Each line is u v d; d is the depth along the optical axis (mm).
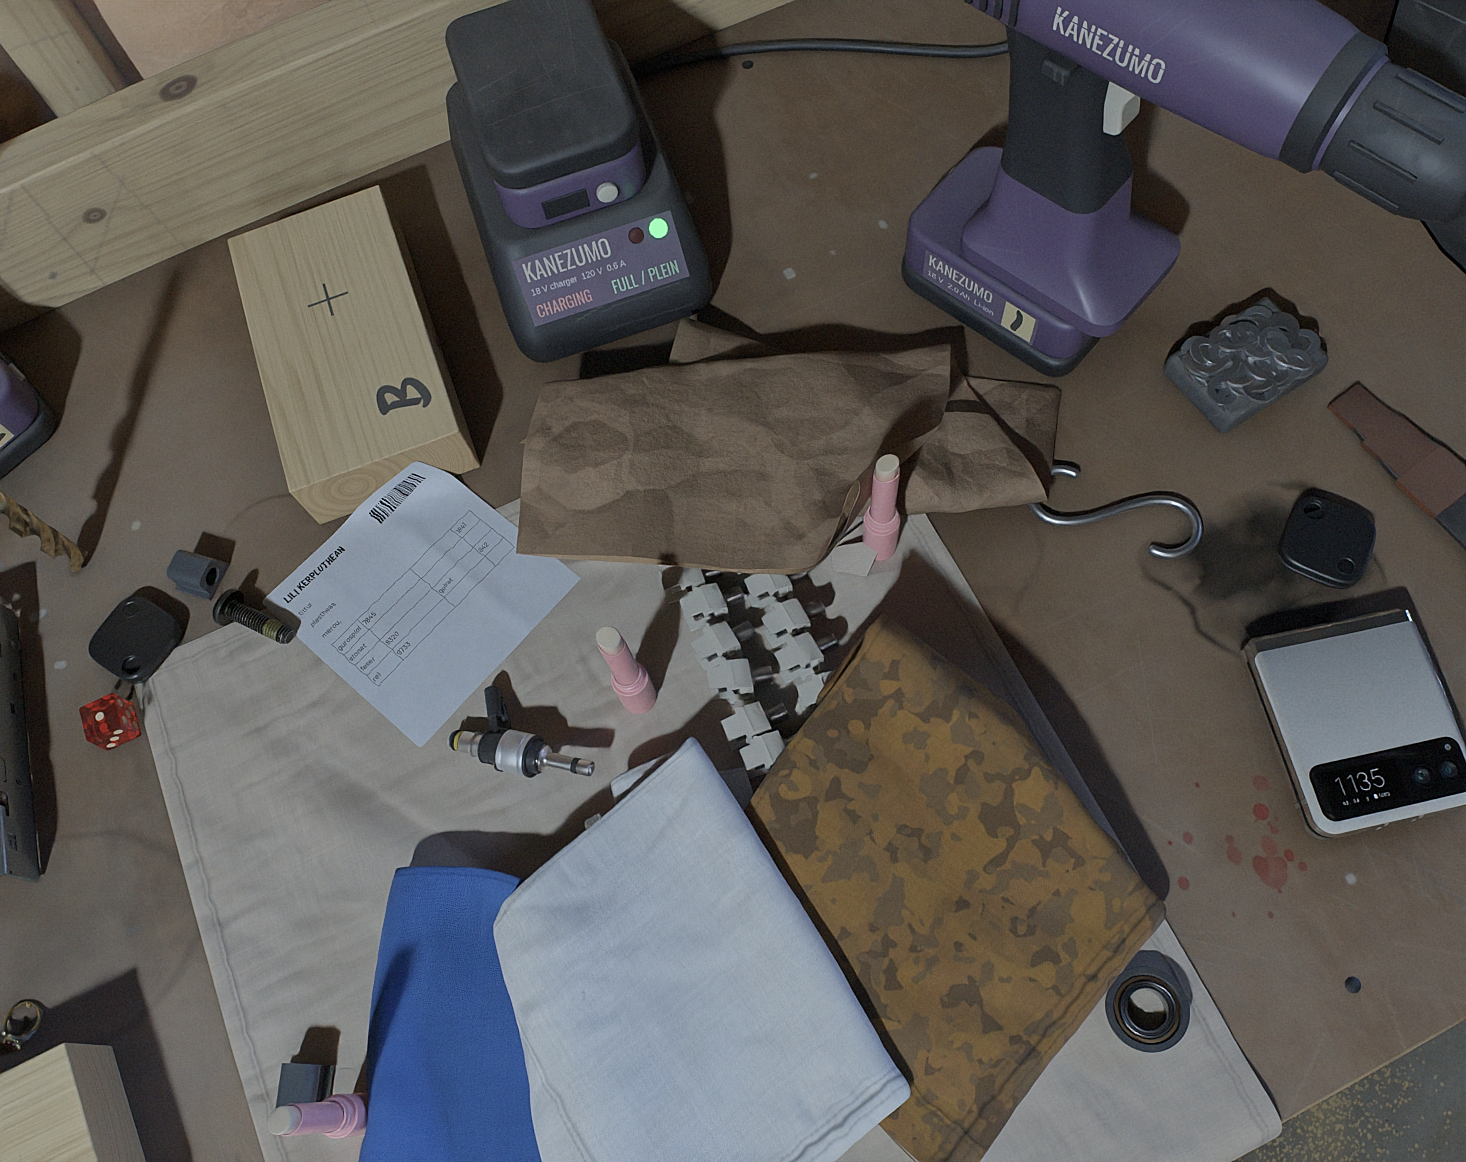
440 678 573
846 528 518
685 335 609
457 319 654
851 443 568
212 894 542
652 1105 468
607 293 606
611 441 569
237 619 582
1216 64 410
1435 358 595
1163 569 565
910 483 562
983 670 552
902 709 507
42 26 595
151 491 628
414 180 694
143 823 559
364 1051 511
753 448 569
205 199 665
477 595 587
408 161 700
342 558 602
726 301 644
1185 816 521
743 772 536
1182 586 561
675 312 628
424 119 684
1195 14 407
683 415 581
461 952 510
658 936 494
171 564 592
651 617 576
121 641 586
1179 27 411
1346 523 557
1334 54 394
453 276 665
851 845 500
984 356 617
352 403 593
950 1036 476
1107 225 541
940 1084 475
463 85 573
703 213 667
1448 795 497
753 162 678
